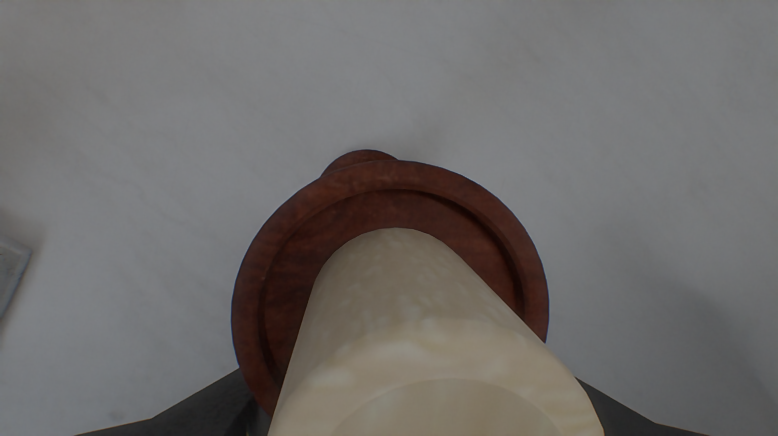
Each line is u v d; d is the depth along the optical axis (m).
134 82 0.303
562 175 0.334
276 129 0.314
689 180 0.342
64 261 0.316
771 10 0.328
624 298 0.351
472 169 0.328
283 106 0.312
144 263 0.320
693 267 0.352
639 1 0.320
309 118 0.315
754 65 0.333
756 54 0.332
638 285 0.351
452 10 0.312
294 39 0.307
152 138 0.309
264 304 0.102
